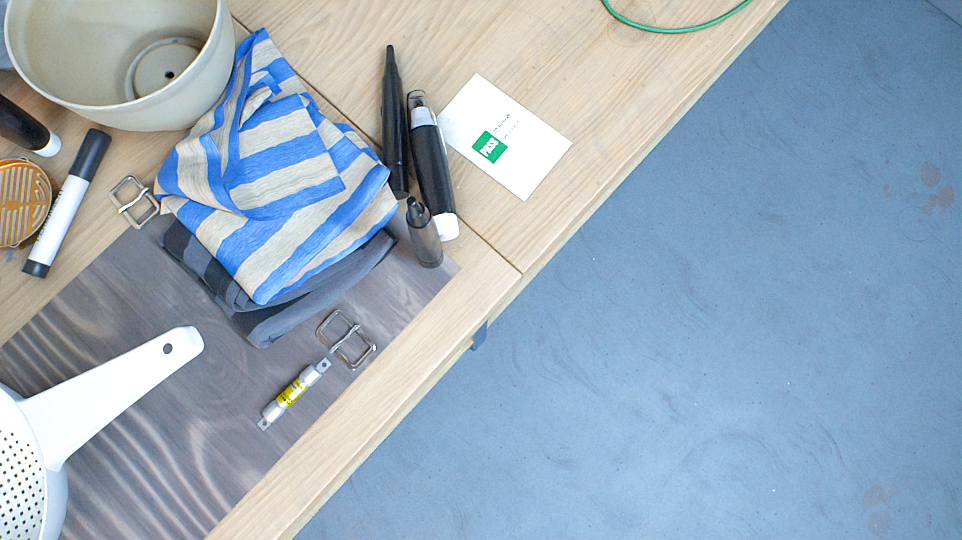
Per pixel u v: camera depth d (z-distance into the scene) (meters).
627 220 1.477
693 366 1.404
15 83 0.558
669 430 1.373
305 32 0.571
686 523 1.331
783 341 1.418
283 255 0.498
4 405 0.468
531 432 1.369
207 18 0.539
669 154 1.514
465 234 0.530
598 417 1.377
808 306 1.436
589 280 1.444
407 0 0.579
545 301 1.433
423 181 0.513
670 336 1.418
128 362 0.417
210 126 0.520
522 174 0.541
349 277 0.505
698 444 1.367
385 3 0.578
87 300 0.514
